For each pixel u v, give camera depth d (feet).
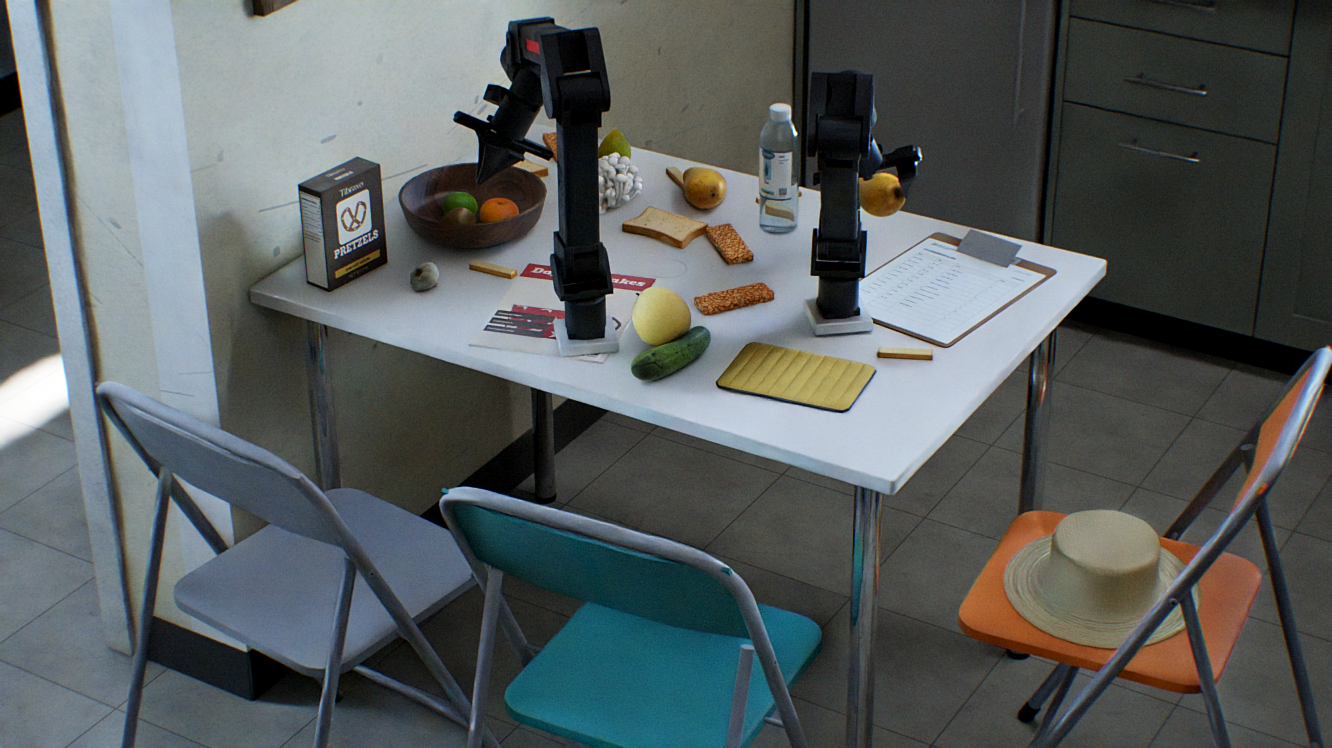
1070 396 15.738
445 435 13.996
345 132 12.391
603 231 12.485
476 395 14.185
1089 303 16.540
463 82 13.224
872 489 10.356
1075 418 15.486
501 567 10.293
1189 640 10.415
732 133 16.217
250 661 12.837
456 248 12.335
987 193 16.270
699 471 14.982
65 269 12.158
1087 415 15.517
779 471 14.967
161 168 11.490
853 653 11.061
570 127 10.770
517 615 13.634
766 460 15.086
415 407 13.638
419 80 12.852
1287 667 13.085
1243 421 15.419
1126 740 12.545
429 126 13.045
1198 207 15.507
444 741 12.628
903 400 10.880
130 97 11.389
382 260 12.165
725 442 10.695
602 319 11.279
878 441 10.565
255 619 11.158
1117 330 16.513
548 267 12.097
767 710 10.503
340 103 12.290
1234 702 12.817
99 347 12.349
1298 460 14.986
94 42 11.357
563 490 14.810
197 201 11.496
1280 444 10.052
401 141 12.850
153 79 11.248
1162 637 10.897
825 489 14.772
